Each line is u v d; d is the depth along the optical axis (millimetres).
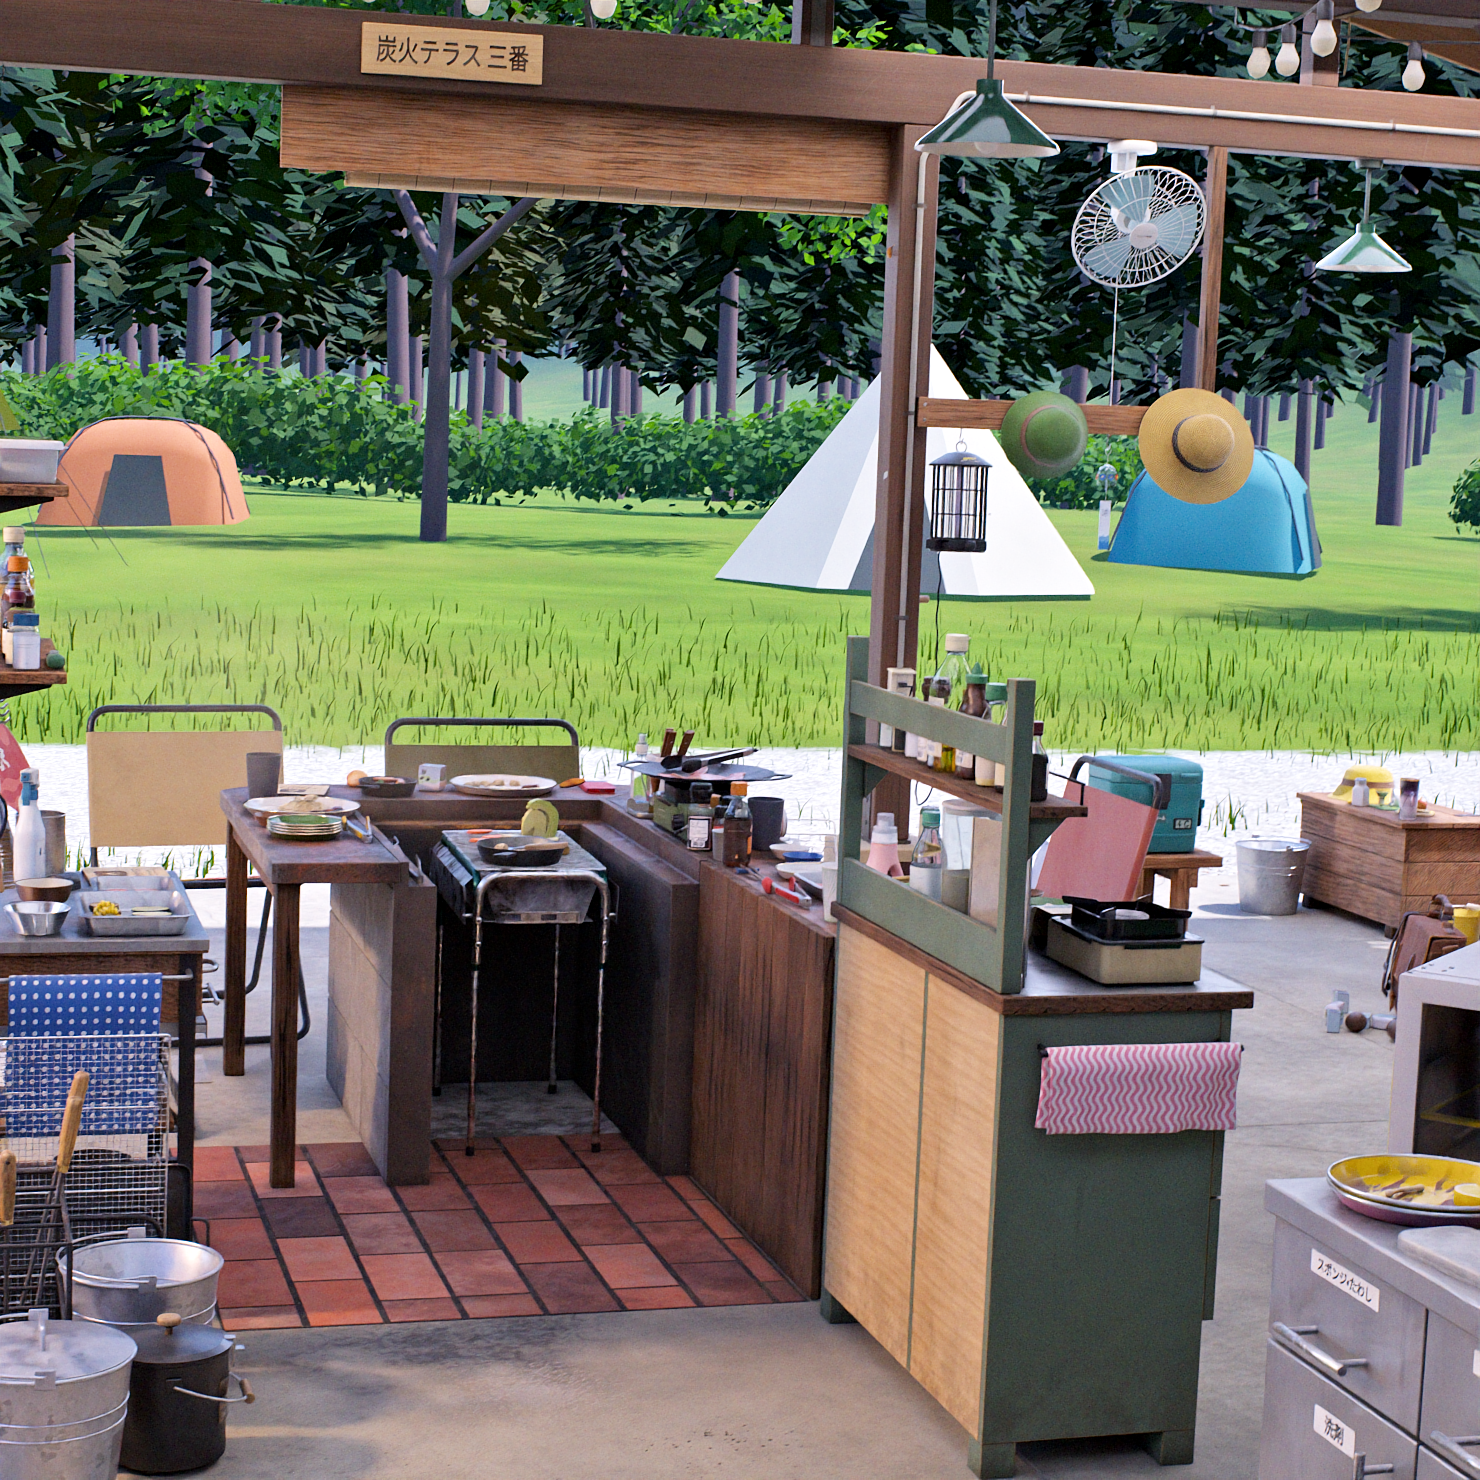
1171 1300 4496
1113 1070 4334
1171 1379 4513
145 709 7544
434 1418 4623
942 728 4617
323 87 7854
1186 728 15892
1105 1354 4475
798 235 34347
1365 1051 7737
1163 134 8454
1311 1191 3073
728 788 6521
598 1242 5649
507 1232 5695
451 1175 6106
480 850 6291
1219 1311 5356
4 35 7497
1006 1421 4440
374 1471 4379
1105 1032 4407
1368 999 8477
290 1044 5920
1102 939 4458
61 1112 4859
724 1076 5909
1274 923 9776
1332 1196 3055
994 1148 4388
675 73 8017
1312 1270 3037
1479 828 9536
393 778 6965
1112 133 8408
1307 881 10120
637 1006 6399
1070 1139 4412
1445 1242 2833
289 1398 4689
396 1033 5966
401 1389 4755
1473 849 9523
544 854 6256
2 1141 5481
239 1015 6936
